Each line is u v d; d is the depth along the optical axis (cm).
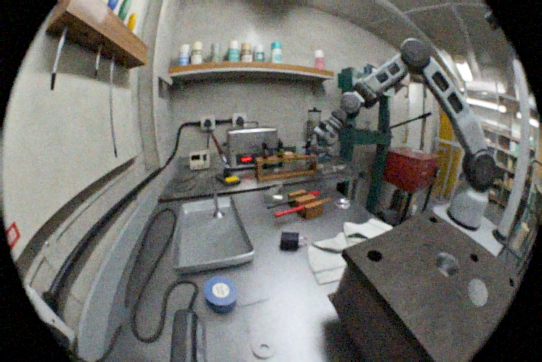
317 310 20.0
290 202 49.0
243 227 38.0
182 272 25.6
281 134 116.8
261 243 36.3
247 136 83.5
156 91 45.6
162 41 56.2
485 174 18.6
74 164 14.6
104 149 24.4
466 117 21.9
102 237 21.5
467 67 66.9
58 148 10.2
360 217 43.6
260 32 89.1
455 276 7.2
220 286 21.2
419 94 191.6
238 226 41.7
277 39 93.9
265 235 39.0
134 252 28.6
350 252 14.6
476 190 22.1
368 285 11.0
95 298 10.7
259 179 72.4
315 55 95.4
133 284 20.5
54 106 7.7
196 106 94.0
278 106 110.0
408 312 6.7
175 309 18.5
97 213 21.7
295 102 112.5
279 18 88.2
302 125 119.5
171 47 72.6
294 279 26.5
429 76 27.5
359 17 90.0
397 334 6.2
